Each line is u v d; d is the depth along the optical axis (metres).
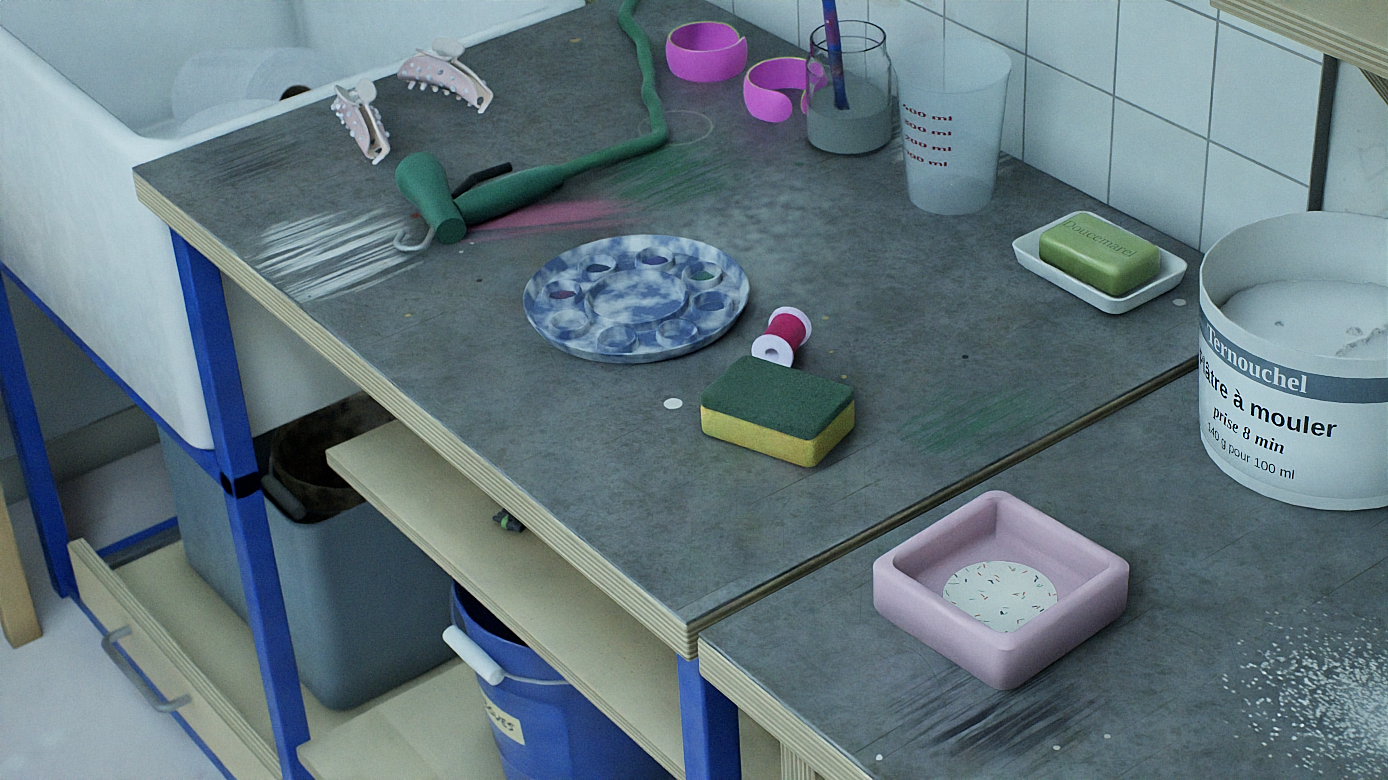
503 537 2.120
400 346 1.763
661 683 1.941
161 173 2.016
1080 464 1.593
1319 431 1.495
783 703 1.407
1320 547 1.504
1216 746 1.355
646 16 2.232
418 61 2.098
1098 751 1.357
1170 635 1.439
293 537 2.528
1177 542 1.516
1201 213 1.799
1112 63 1.817
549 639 1.996
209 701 2.598
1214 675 1.406
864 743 1.373
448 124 2.065
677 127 2.037
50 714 2.789
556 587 2.055
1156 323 1.736
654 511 1.573
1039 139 1.924
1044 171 1.935
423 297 1.821
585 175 1.973
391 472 2.213
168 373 2.204
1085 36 1.830
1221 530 1.524
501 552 2.101
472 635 2.206
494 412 1.682
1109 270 1.748
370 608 2.613
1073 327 1.737
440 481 2.197
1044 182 1.923
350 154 2.027
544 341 1.758
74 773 2.700
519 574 2.073
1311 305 1.599
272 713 2.381
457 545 2.113
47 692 2.823
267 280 1.857
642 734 1.892
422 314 1.800
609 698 1.929
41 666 2.865
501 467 1.625
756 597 1.505
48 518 2.906
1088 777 1.339
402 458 2.232
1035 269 1.795
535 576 2.070
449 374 1.727
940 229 1.867
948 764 1.354
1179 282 1.772
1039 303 1.767
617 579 1.530
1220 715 1.377
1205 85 1.742
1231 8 1.480
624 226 1.897
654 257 1.843
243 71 2.471
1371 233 1.607
